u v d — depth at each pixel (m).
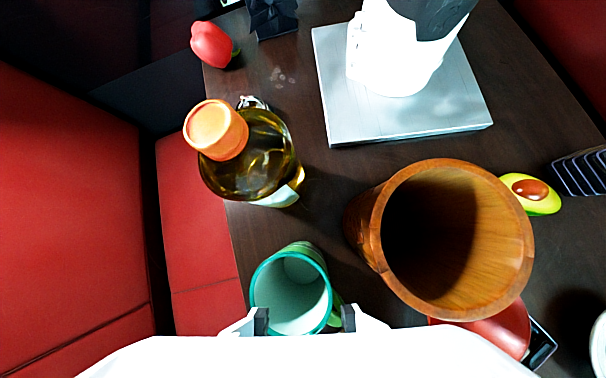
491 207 0.114
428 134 0.262
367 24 0.221
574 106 0.251
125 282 0.414
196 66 0.490
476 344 0.068
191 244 0.569
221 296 0.527
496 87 0.272
